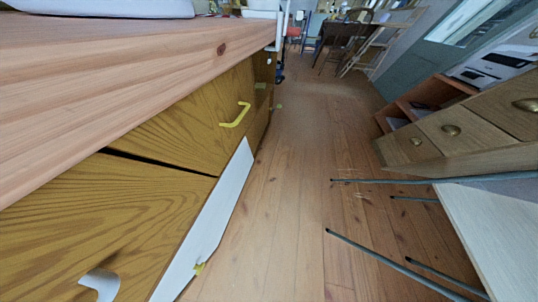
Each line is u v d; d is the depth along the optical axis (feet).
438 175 2.394
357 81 6.423
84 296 0.292
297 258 1.683
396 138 2.562
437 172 2.261
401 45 5.224
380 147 2.891
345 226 1.959
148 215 0.401
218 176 0.891
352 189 2.384
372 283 1.548
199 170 0.616
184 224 0.624
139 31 0.185
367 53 6.731
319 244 1.793
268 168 2.644
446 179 1.027
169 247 0.557
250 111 1.185
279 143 3.164
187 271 0.866
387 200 2.262
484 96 1.557
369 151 3.078
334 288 1.509
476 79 1.986
